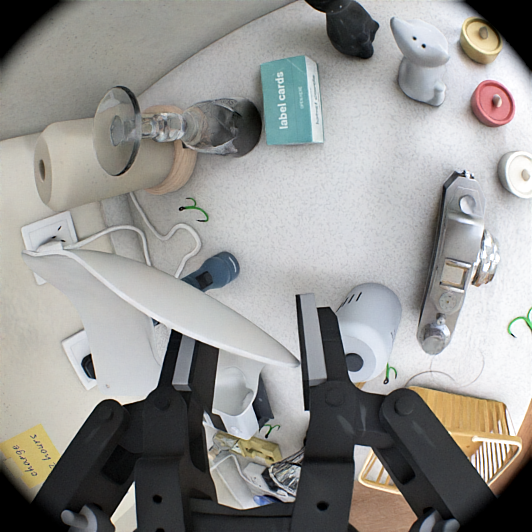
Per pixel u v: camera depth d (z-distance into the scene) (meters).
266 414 0.404
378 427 0.066
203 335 0.070
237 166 0.320
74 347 0.356
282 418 0.433
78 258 0.075
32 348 0.305
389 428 0.062
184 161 0.326
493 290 0.214
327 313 0.101
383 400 0.072
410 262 0.255
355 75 0.219
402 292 0.269
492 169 0.184
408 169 0.228
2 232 0.279
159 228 0.427
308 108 0.225
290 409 0.414
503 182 0.173
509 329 0.209
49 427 0.298
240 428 0.381
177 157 0.323
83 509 0.051
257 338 0.081
